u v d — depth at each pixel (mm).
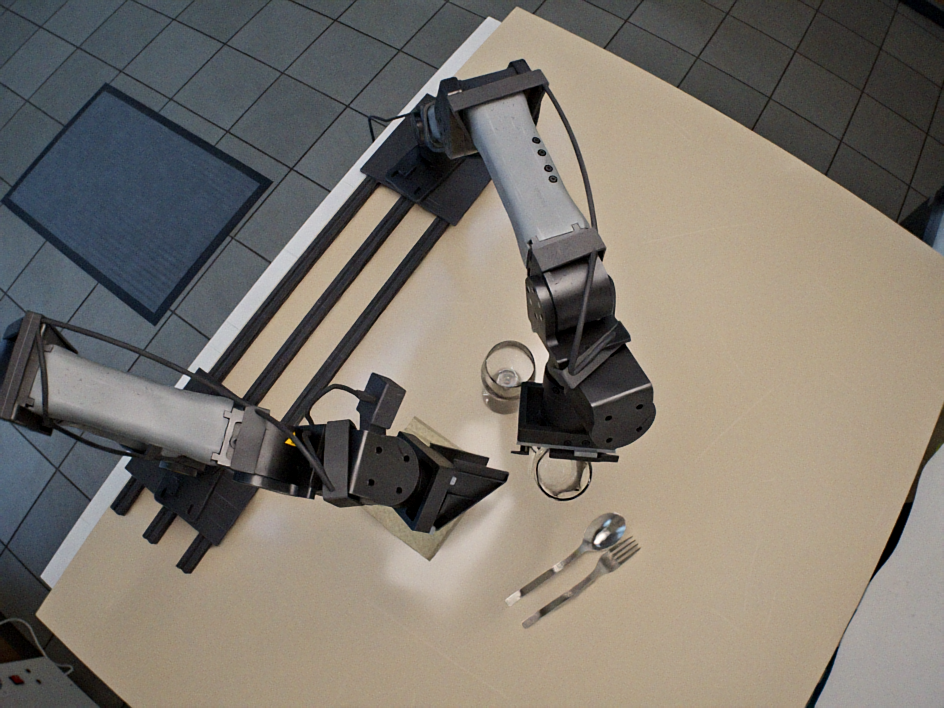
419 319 1000
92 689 1632
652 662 853
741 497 918
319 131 2148
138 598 878
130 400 531
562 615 874
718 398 961
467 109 607
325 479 530
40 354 496
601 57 1148
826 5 2350
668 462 934
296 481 592
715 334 991
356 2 2326
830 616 864
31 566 1731
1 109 2227
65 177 2114
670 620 870
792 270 1022
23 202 2087
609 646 861
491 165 599
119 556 896
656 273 1020
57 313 1965
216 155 2124
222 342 994
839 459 932
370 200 1060
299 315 1003
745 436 944
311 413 958
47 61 2291
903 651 706
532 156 582
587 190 553
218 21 2314
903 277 1020
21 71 2283
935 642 658
